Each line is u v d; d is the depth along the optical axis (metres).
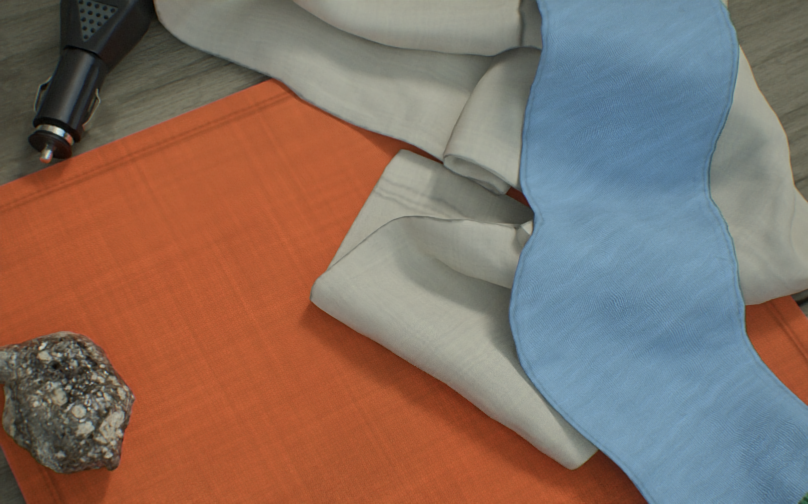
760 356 0.493
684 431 0.474
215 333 0.474
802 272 0.490
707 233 0.490
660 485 0.458
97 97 0.501
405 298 0.477
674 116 0.504
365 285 0.475
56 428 0.430
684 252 0.482
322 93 0.521
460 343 0.467
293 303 0.483
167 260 0.485
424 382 0.474
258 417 0.462
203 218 0.495
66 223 0.488
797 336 0.499
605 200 0.506
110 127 0.511
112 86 0.519
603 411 0.467
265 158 0.509
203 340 0.473
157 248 0.487
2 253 0.480
